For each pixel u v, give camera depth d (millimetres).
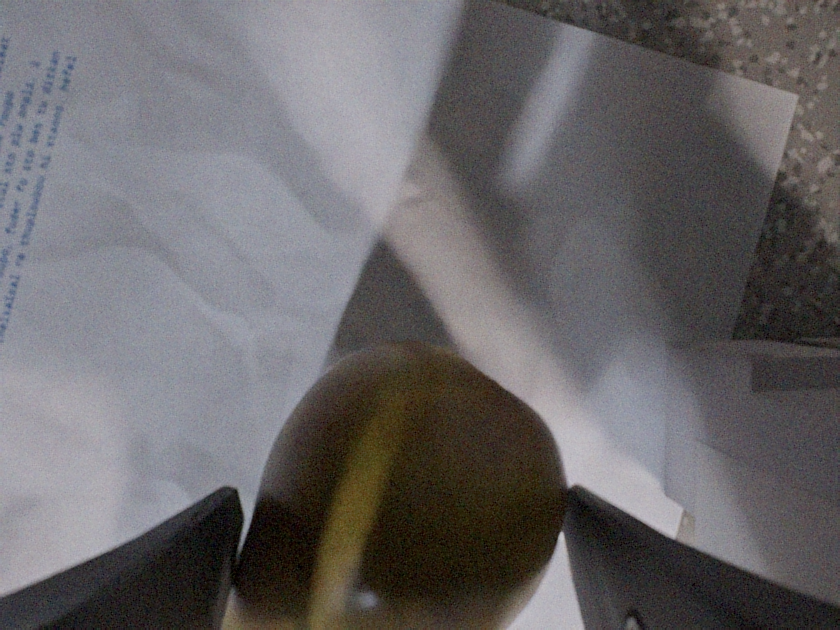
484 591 121
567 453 183
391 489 118
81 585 88
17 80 169
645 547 104
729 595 84
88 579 90
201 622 122
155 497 175
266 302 176
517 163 179
